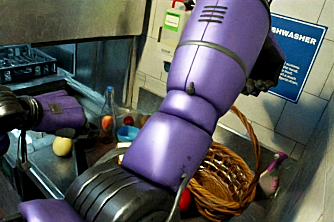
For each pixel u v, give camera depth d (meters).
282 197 0.817
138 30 1.120
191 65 0.322
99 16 0.905
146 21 1.177
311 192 0.418
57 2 0.742
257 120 0.966
